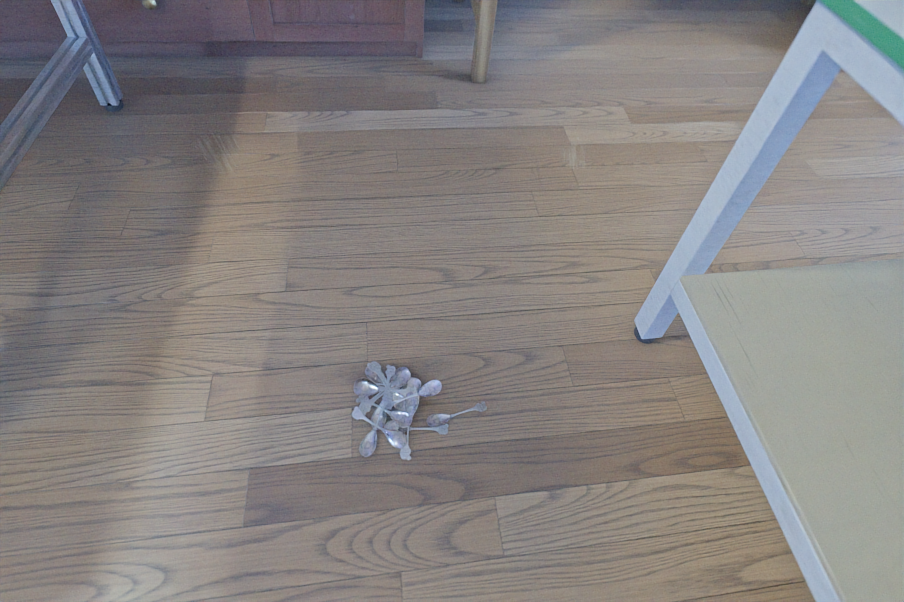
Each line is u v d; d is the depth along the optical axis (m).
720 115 1.661
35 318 1.037
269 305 1.095
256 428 0.932
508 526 0.861
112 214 1.221
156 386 0.967
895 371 0.839
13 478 0.852
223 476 0.877
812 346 0.858
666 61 1.849
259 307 1.090
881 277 0.966
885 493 0.714
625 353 1.084
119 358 0.997
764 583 0.835
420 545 0.834
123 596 0.764
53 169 1.298
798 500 0.700
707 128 1.611
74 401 0.939
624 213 1.347
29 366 0.974
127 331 1.034
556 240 1.271
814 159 1.551
